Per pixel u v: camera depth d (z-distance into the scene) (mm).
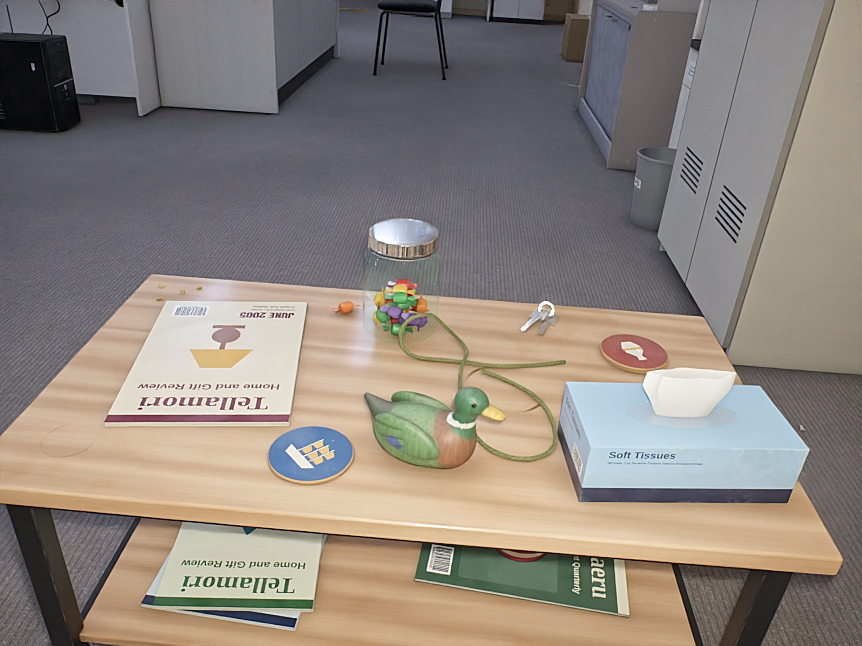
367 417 845
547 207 2815
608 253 2442
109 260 2177
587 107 4080
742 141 1786
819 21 1432
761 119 1681
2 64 3200
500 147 3553
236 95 3840
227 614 915
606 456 709
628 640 921
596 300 2122
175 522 1056
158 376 885
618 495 736
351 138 3547
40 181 2761
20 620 1068
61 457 754
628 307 2093
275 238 2395
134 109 3828
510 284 2185
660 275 2306
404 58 5756
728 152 1874
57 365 1667
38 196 2619
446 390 904
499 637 915
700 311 2097
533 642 911
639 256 2434
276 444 786
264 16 3633
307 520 705
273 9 3623
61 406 830
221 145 3319
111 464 749
